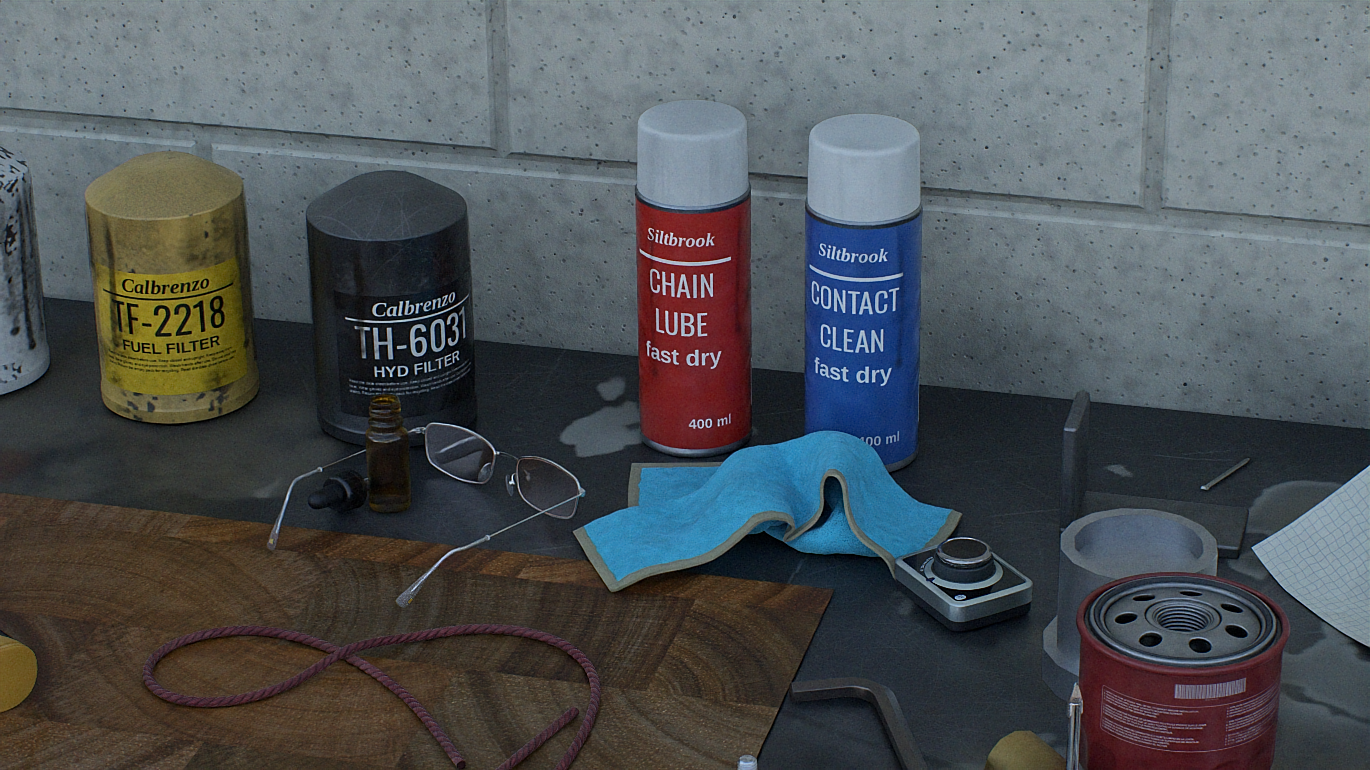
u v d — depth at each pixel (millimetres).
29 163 2132
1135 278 1968
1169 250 1955
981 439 1955
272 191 2094
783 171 1998
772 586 1791
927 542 1827
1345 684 1693
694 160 1860
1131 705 1558
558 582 1798
